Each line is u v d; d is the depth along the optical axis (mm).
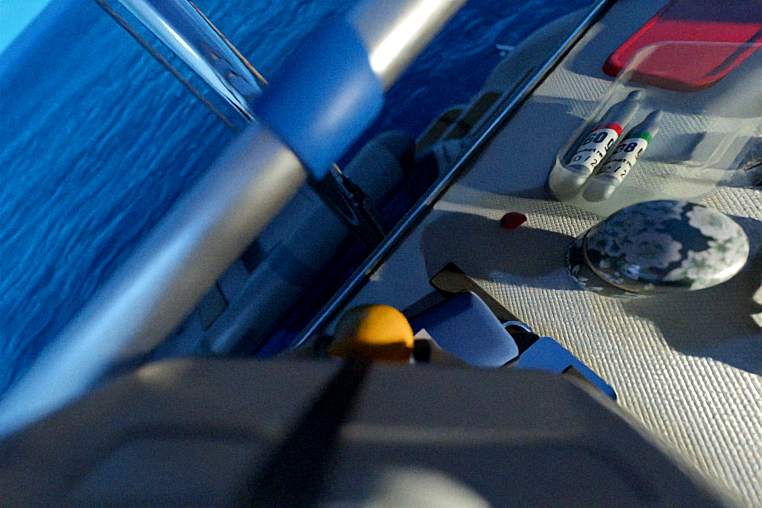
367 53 73
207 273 85
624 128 239
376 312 127
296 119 72
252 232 89
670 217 152
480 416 64
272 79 71
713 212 148
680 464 51
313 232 1188
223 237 80
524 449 56
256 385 72
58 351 74
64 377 75
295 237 1199
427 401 69
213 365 82
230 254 88
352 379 69
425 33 87
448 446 55
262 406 63
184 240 75
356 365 83
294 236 1202
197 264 80
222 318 1196
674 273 145
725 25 249
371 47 77
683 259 144
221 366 81
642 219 159
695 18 263
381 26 76
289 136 73
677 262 145
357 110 82
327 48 69
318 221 1188
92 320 73
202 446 52
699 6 266
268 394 68
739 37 240
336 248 1272
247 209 80
